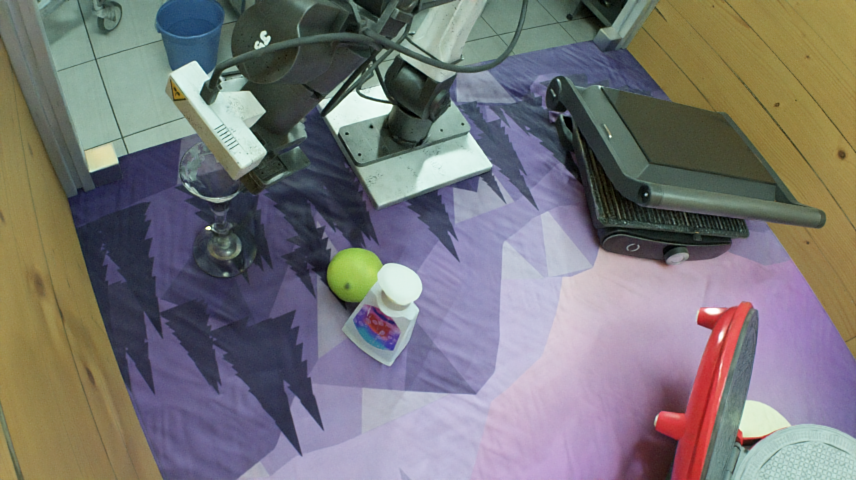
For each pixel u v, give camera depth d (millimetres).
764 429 752
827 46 772
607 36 1084
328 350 652
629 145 752
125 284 621
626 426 700
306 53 368
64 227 537
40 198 436
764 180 770
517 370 702
